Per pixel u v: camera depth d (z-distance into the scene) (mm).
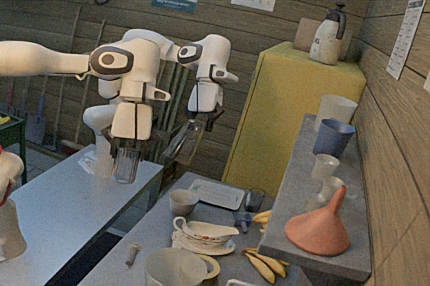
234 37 2555
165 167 2912
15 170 978
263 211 1469
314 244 565
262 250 576
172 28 2657
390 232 550
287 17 2391
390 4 1316
